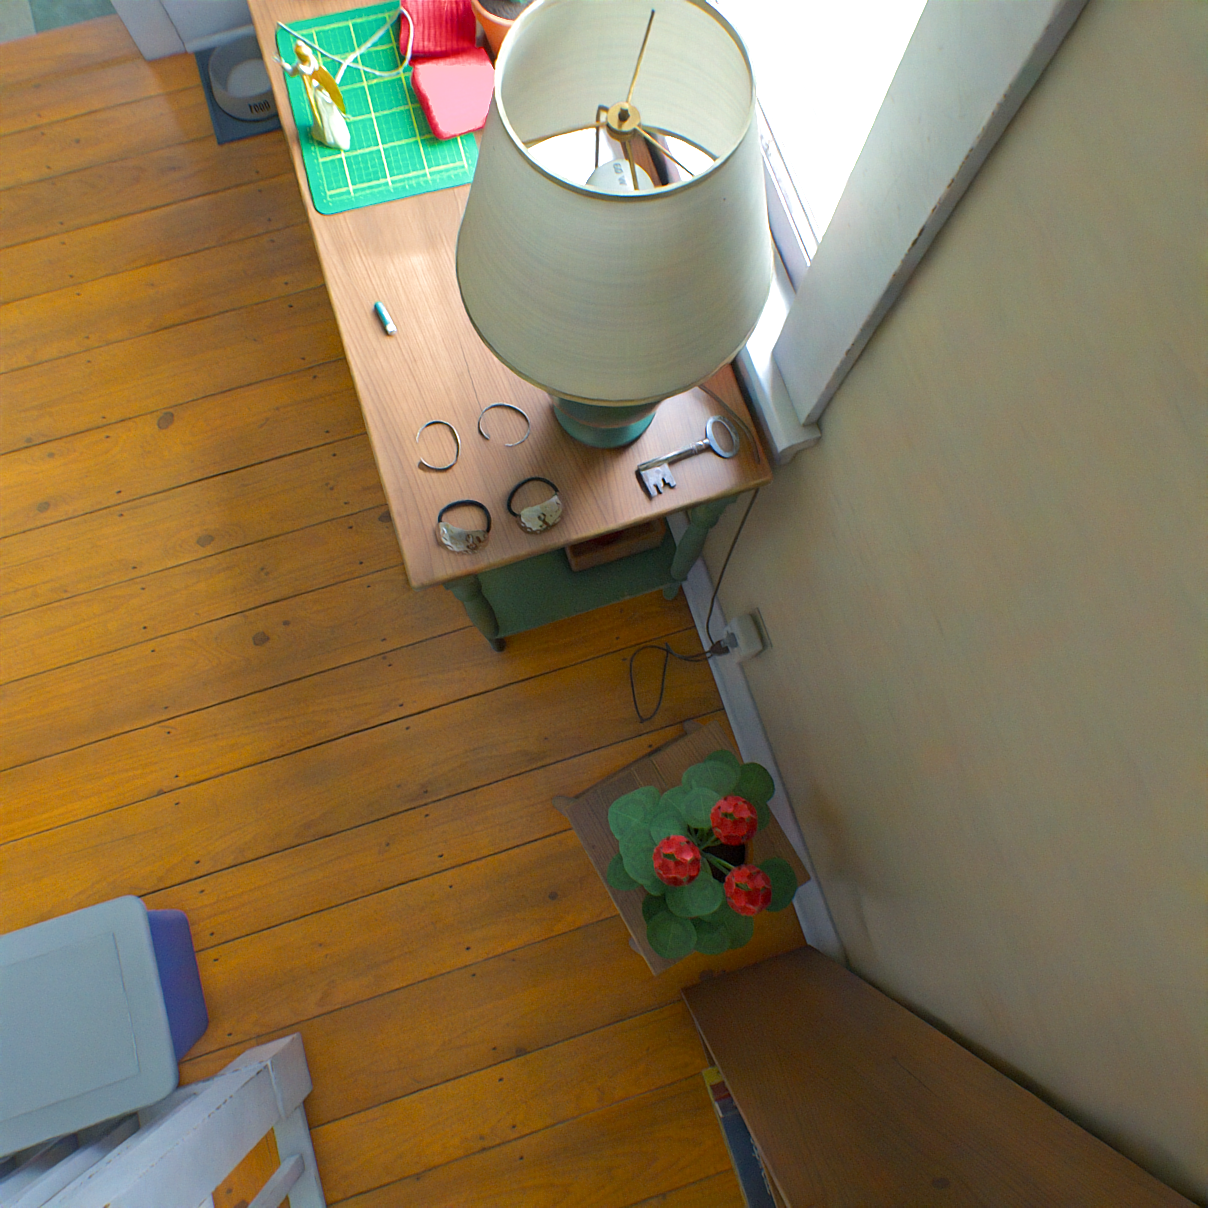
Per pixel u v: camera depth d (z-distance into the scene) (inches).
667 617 71.35
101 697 69.42
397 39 45.56
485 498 40.30
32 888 66.24
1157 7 15.84
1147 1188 26.00
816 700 49.07
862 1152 33.29
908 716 36.93
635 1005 64.98
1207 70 15.28
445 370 41.65
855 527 36.36
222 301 77.04
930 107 21.96
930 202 23.17
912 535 31.54
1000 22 18.75
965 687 31.10
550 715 69.51
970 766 32.62
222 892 66.35
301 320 76.71
